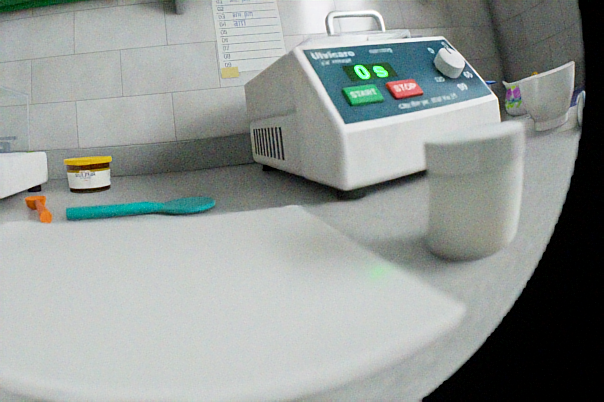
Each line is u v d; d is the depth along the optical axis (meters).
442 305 0.055
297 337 0.068
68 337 0.077
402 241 0.130
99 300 0.104
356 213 0.196
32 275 0.125
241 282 0.112
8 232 0.195
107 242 0.178
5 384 0.050
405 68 0.277
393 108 0.239
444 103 0.237
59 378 0.055
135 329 0.083
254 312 0.087
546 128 0.199
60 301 0.102
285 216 0.195
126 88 0.643
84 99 0.638
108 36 0.664
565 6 0.325
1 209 0.313
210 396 0.050
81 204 0.345
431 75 0.266
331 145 0.237
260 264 0.127
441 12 0.688
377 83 0.264
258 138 0.466
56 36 0.663
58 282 0.119
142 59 0.655
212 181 0.446
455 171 0.097
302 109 0.293
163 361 0.065
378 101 0.245
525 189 0.110
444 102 0.238
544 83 0.197
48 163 0.605
